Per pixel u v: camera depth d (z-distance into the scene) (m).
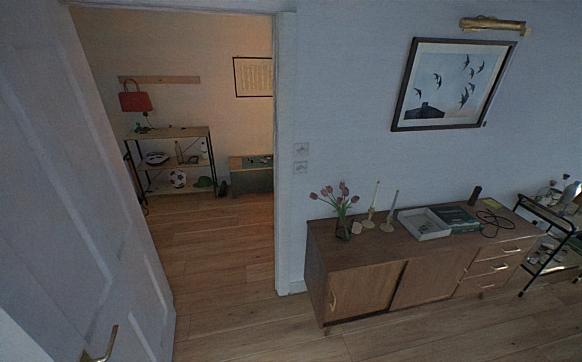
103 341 0.903
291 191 1.596
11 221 0.608
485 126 1.693
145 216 2.930
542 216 1.957
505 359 1.763
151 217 2.919
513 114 1.696
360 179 1.678
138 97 2.665
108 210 1.106
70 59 0.933
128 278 1.179
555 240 2.401
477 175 1.932
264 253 2.514
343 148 1.519
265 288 2.175
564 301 2.176
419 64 1.348
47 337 0.650
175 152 3.188
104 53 2.505
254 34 2.721
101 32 2.417
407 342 1.836
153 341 1.390
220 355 1.717
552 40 1.469
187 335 1.820
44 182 0.737
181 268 2.321
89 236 0.907
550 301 2.171
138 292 1.314
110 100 2.727
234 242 2.628
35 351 0.626
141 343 1.266
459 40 1.310
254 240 2.664
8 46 0.650
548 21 1.400
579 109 1.818
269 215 3.032
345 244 1.561
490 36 1.366
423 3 1.199
